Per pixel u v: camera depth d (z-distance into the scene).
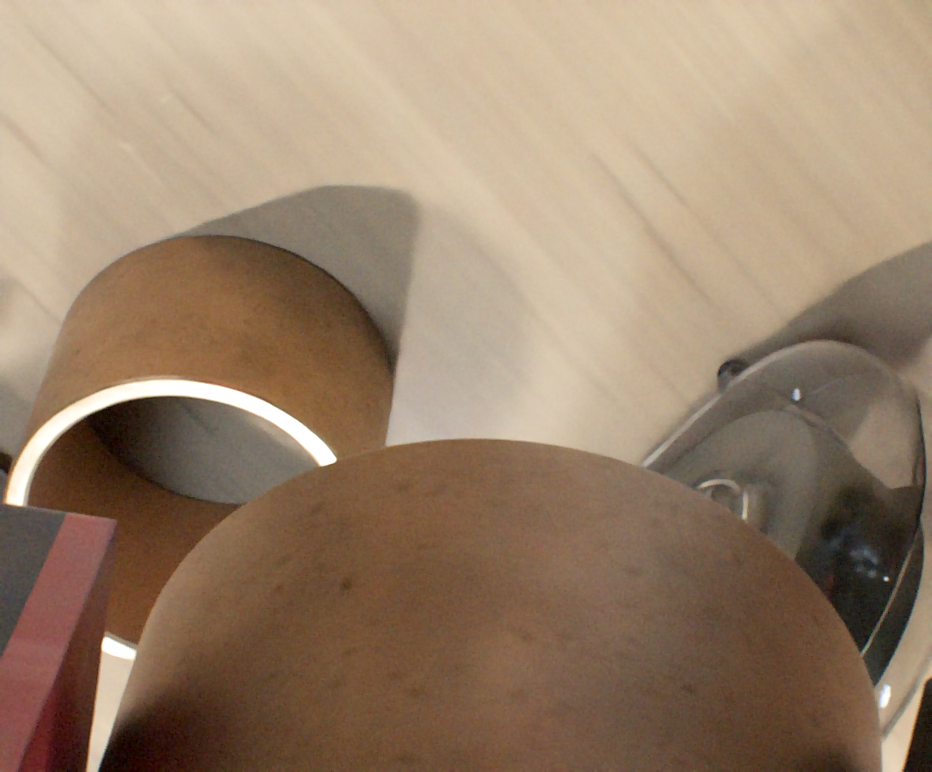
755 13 0.378
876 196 0.392
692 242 0.398
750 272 0.400
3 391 0.419
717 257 0.399
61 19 0.385
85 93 0.391
